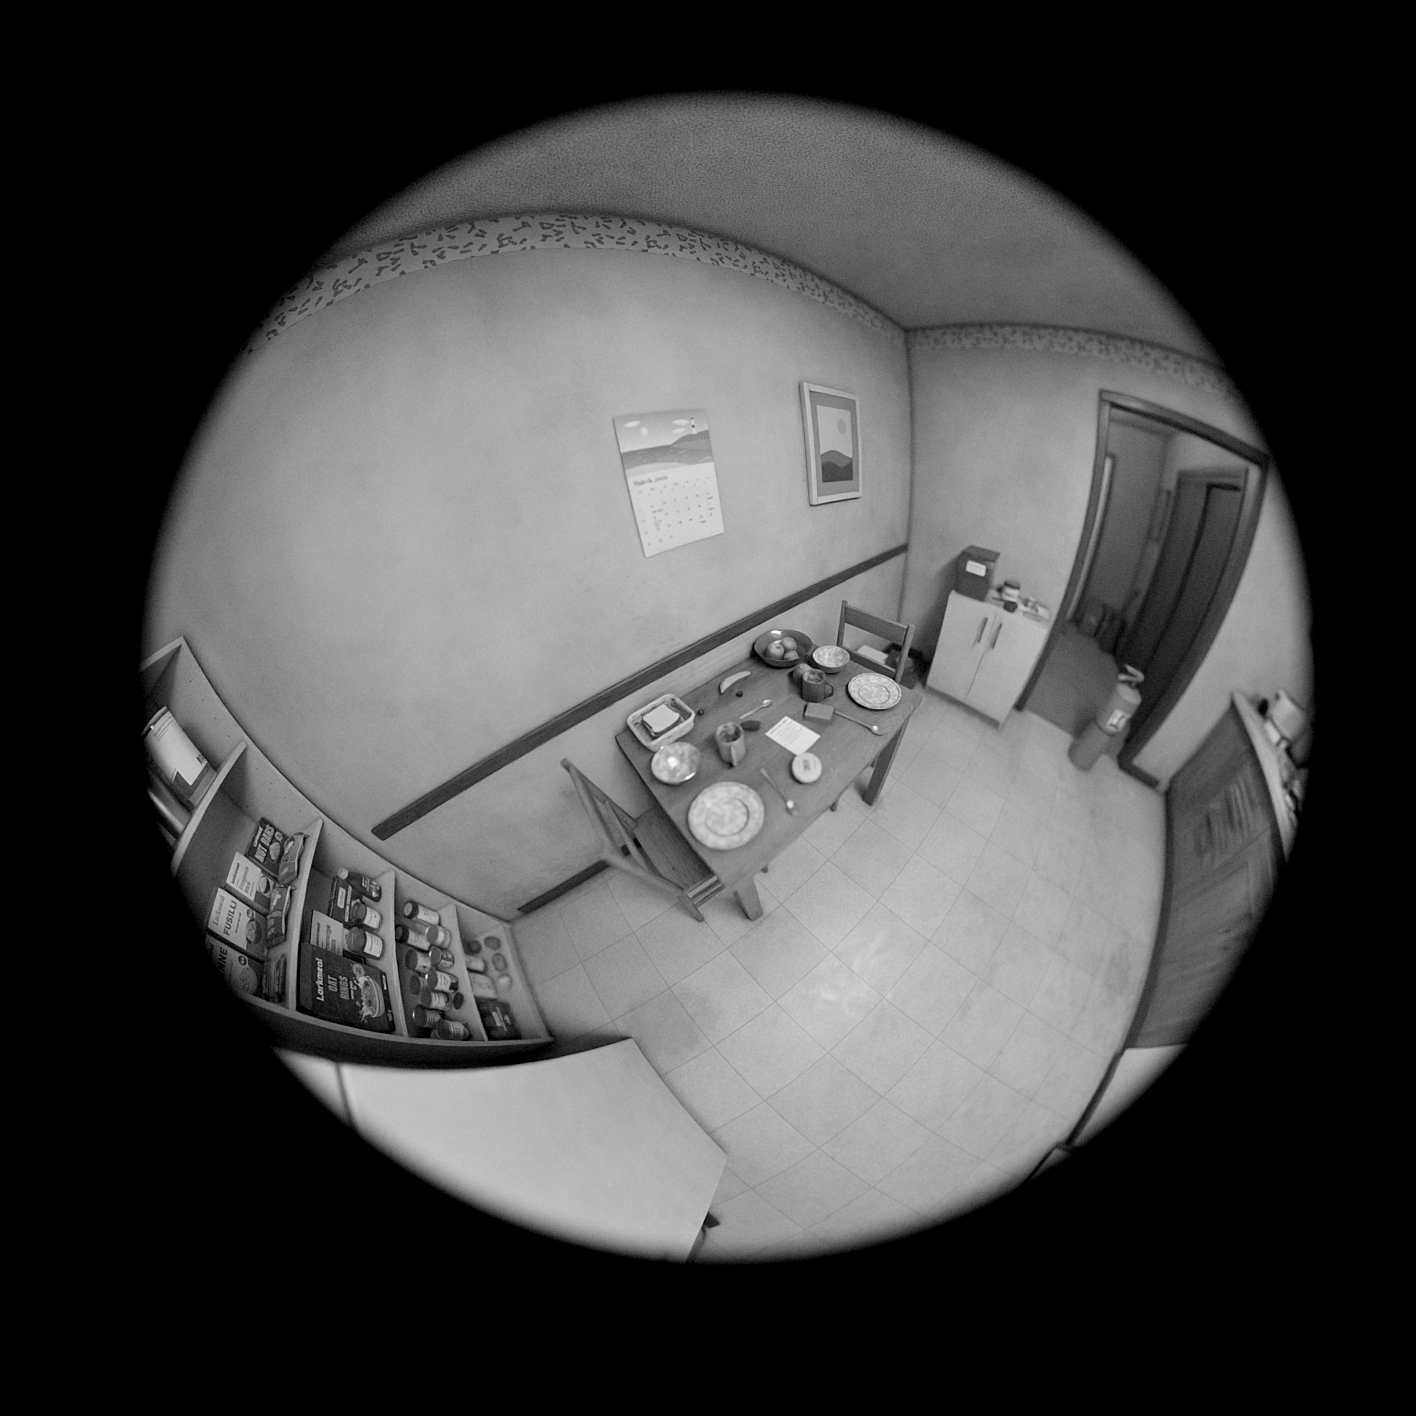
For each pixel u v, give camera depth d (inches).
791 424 37.38
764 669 49.95
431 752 25.97
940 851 45.49
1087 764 44.85
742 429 33.65
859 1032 25.06
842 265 20.56
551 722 34.88
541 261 10.04
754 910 38.36
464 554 22.03
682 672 45.71
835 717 39.57
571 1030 27.21
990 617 54.41
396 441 12.93
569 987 33.61
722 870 26.11
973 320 26.41
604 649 36.35
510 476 21.60
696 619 43.21
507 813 35.48
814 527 49.87
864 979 31.78
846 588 63.98
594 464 26.03
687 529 36.00
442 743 26.68
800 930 40.54
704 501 35.55
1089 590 81.96
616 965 37.64
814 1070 21.51
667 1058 24.78
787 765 34.88
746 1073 22.44
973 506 55.13
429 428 14.44
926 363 42.02
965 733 65.22
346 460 10.31
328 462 9.05
